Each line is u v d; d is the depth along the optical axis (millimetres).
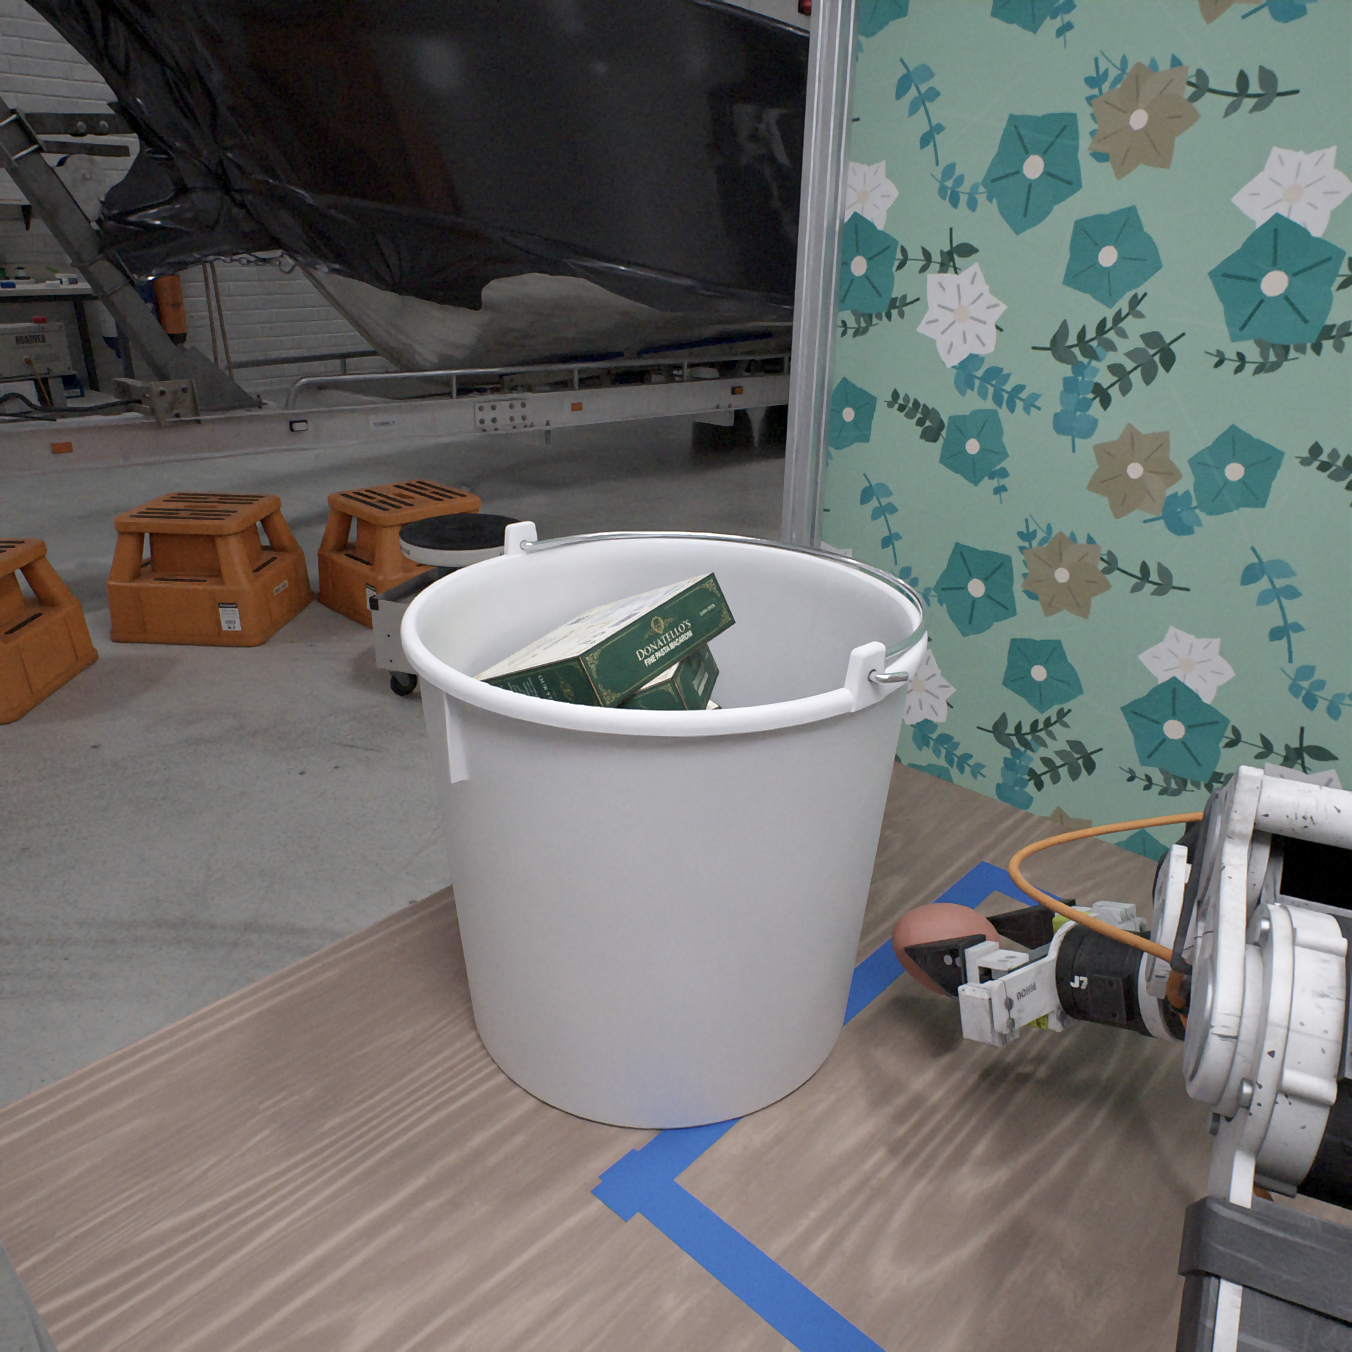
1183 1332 289
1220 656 818
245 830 2304
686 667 651
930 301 902
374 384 5092
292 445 4096
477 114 3763
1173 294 771
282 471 5640
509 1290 527
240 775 2533
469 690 519
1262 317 736
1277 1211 277
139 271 3719
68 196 3504
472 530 2822
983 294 869
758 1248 551
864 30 876
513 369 4563
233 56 3449
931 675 1006
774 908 563
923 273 900
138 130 3600
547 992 592
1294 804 330
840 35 864
